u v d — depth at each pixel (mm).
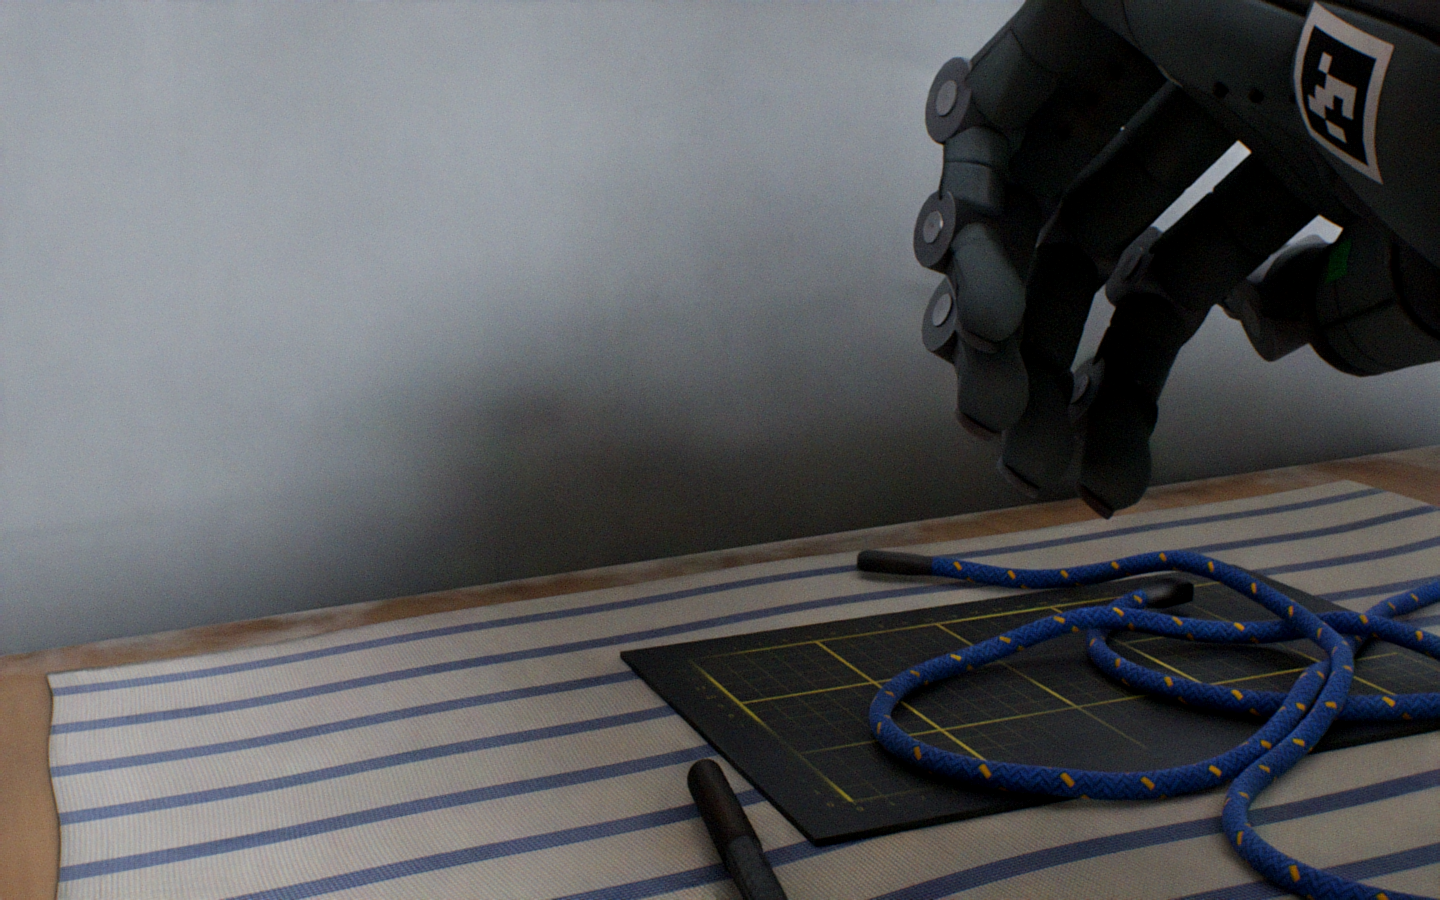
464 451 760
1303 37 291
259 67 704
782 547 811
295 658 670
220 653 679
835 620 698
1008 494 876
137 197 693
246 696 631
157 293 701
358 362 736
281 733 595
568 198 763
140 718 611
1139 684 596
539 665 656
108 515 705
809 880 474
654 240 782
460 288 750
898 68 819
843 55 807
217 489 720
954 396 855
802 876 477
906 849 491
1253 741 534
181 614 721
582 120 761
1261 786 515
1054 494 887
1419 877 463
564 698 620
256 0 700
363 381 738
